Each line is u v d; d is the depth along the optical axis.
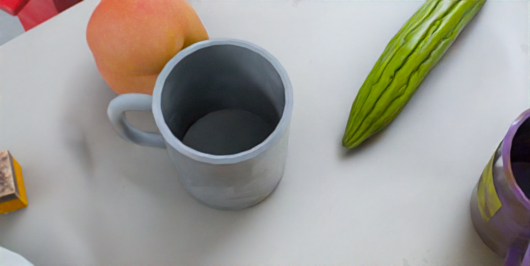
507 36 0.597
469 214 0.528
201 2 0.575
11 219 0.485
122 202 0.500
